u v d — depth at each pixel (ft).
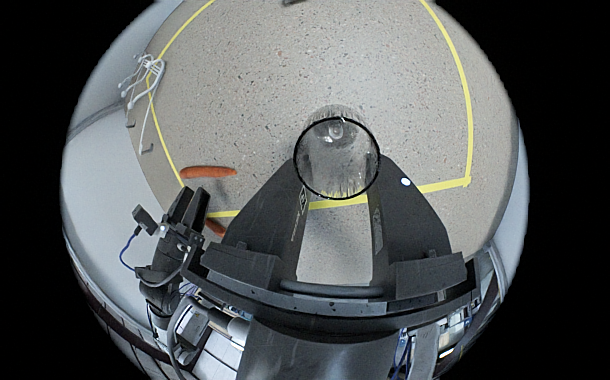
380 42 0.295
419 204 0.173
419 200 0.177
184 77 0.547
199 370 6.886
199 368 7.380
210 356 10.964
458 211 0.531
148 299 0.356
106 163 0.686
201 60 0.479
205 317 0.894
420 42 0.202
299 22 0.324
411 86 0.360
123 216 0.948
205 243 1.584
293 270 0.218
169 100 0.653
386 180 0.222
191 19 0.265
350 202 0.736
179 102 0.651
